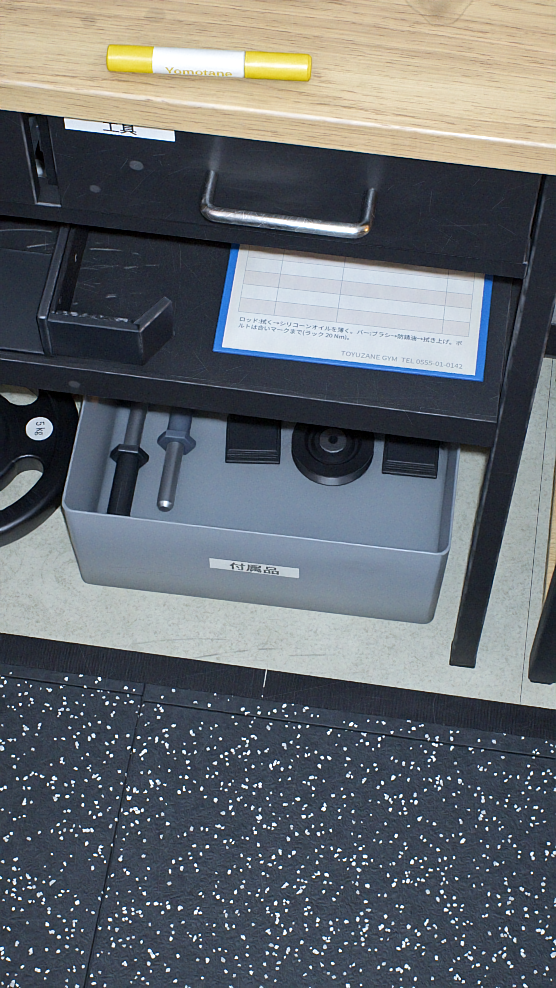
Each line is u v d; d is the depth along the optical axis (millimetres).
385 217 1322
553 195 1282
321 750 1913
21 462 2044
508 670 1955
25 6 1261
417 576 1876
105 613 1986
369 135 1222
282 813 1880
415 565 1855
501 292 1612
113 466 2068
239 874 1850
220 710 1934
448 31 1251
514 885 1845
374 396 1562
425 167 1269
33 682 1948
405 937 1820
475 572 1772
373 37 1248
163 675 1950
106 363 1577
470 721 1926
